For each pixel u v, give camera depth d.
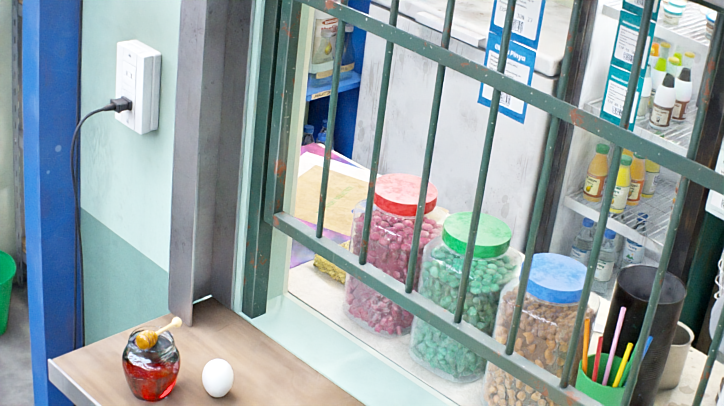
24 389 2.965
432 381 1.666
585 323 1.476
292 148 1.703
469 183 3.488
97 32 1.847
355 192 2.148
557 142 3.211
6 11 3.006
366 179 2.203
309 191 2.130
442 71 1.365
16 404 2.905
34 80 1.862
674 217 1.186
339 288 1.858
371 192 1.505
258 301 1.744
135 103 1.754
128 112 1.772
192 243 1.646
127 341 1.661
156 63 1.729
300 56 1.637
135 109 1.757
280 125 1.589
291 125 1.682
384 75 1.432
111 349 1.638
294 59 1.555
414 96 3.554
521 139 3.302
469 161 3.465
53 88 1.881
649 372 1.590
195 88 1.545
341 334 1.745
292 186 1.737
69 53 1.877
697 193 2.929
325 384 1.631
